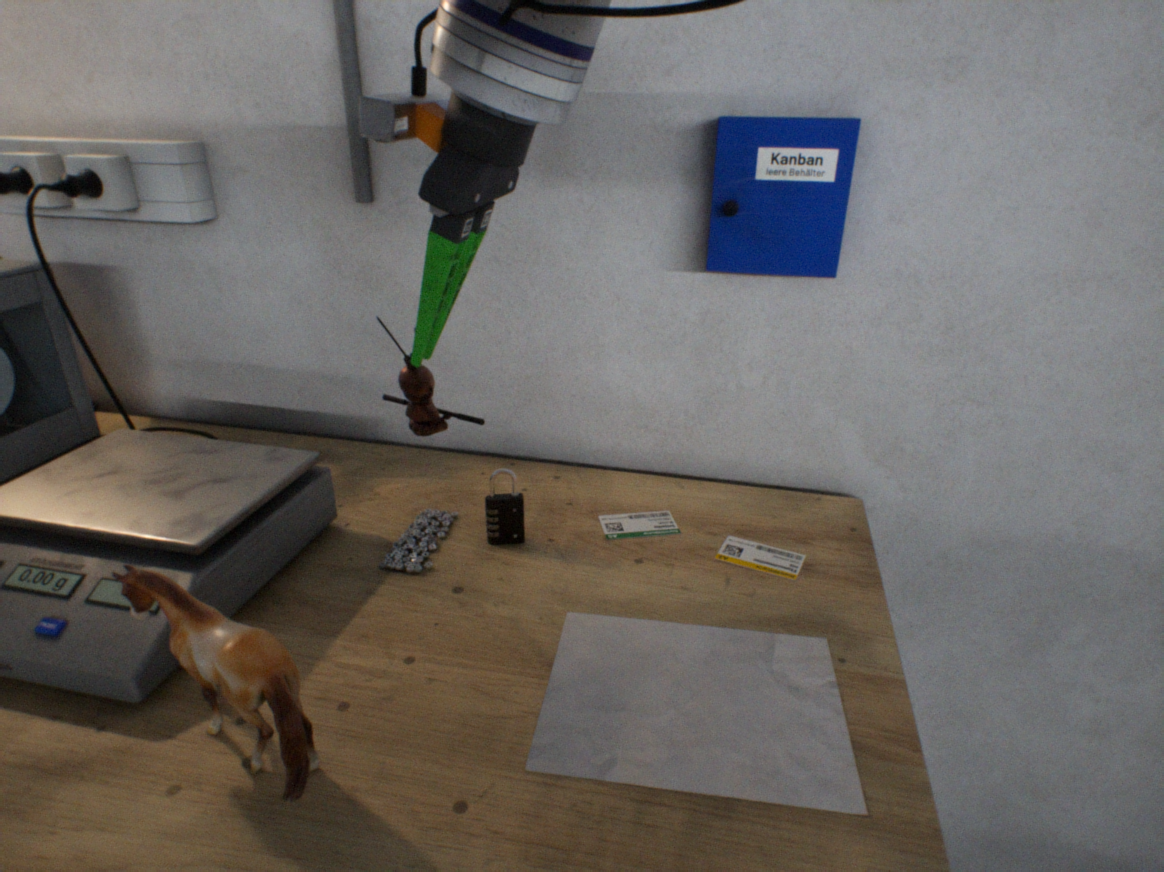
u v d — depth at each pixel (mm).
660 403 1096
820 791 600
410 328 1139
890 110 874
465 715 671
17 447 1018
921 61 847
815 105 890
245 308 1192
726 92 906
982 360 967
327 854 545
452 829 565
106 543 770
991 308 938
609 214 999
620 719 668
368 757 626
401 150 1027
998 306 936
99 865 535
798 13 855
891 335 980
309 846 551
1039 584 1077
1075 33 805
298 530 876
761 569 886
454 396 1171
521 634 774
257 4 990
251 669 555
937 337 968
